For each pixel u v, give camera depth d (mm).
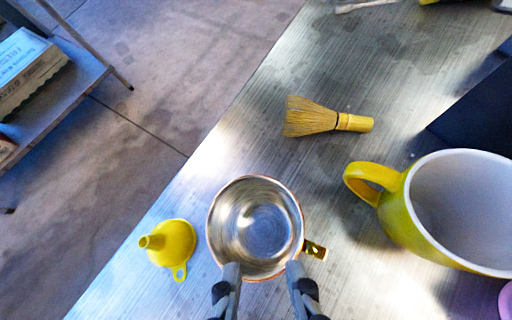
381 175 185
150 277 282
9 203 1449
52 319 1135
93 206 1339
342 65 357
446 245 224
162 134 1461
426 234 159
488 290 225
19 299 1202
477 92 222
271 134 331
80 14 2156
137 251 298
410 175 175
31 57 1370
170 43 1799
